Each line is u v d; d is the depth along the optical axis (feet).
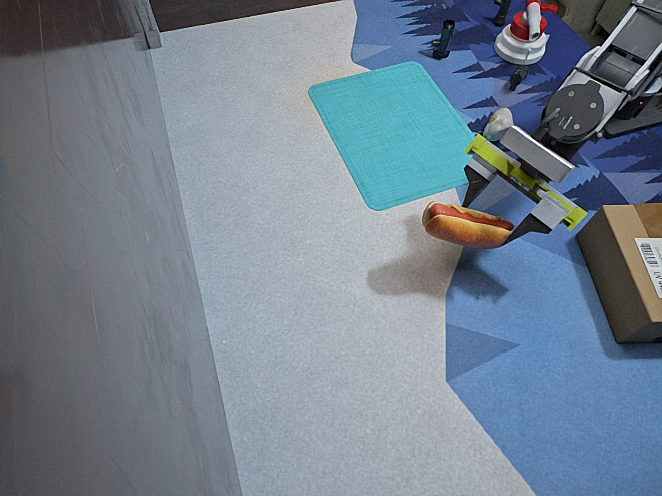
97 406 0.729
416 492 1.889
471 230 2.051
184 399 1.333
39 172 0.762
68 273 0.763
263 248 2.497
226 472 1.663
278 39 3.479
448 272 2.439
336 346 2.212
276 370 2.146
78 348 0.720
